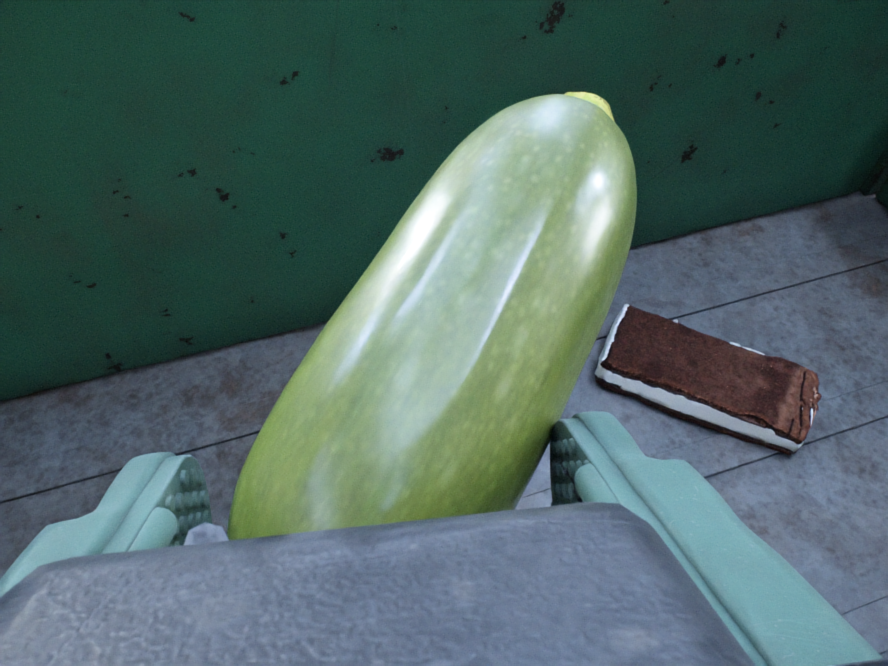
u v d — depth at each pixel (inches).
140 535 3.68
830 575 15.60
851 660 2.50
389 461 4.20
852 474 17.18
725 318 20.25
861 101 19.92
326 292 18.72
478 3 13.64
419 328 4.60
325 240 17.23
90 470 16.77
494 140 5.58
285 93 13.78
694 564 3.13
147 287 16.51
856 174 22.78
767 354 19.45
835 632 2.65
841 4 16.79
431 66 14.39
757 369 17.82
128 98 12.82
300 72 13.54
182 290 16.95
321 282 18.36
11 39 11.41
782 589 2.90
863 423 17.98
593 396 18.48
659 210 20.77
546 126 5.61
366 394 4.40
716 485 16.93
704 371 17.74
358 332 4.72
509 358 4.65
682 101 17.56
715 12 15.73
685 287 20.84
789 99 18.84
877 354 19.52
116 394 18.26
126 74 12.47
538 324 4.84
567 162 5.38
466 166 5.49
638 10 15.00
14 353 16.74
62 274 15.41
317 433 4.35
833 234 22.56
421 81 14.59
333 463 4.23
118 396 18.22
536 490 16.76
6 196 13.53
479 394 4.49
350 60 13.69
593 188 5.40
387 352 4.53
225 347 19.28
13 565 3.44
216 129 13.89
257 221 16.06
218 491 16.61
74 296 16.00
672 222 21.47
